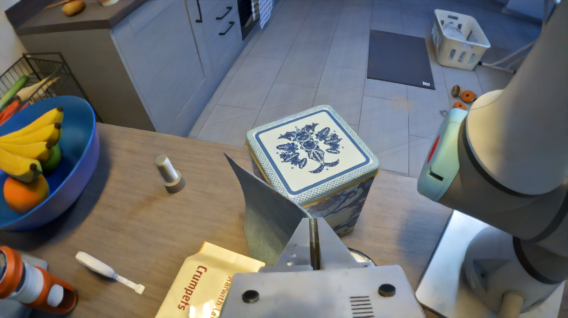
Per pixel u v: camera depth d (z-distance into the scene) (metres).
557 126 0.125
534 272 0.241
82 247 0.369
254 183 0.277
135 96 1.136
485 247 0.308
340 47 2.287
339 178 0.265
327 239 0.162
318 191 0.257
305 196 0.254
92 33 0.893
